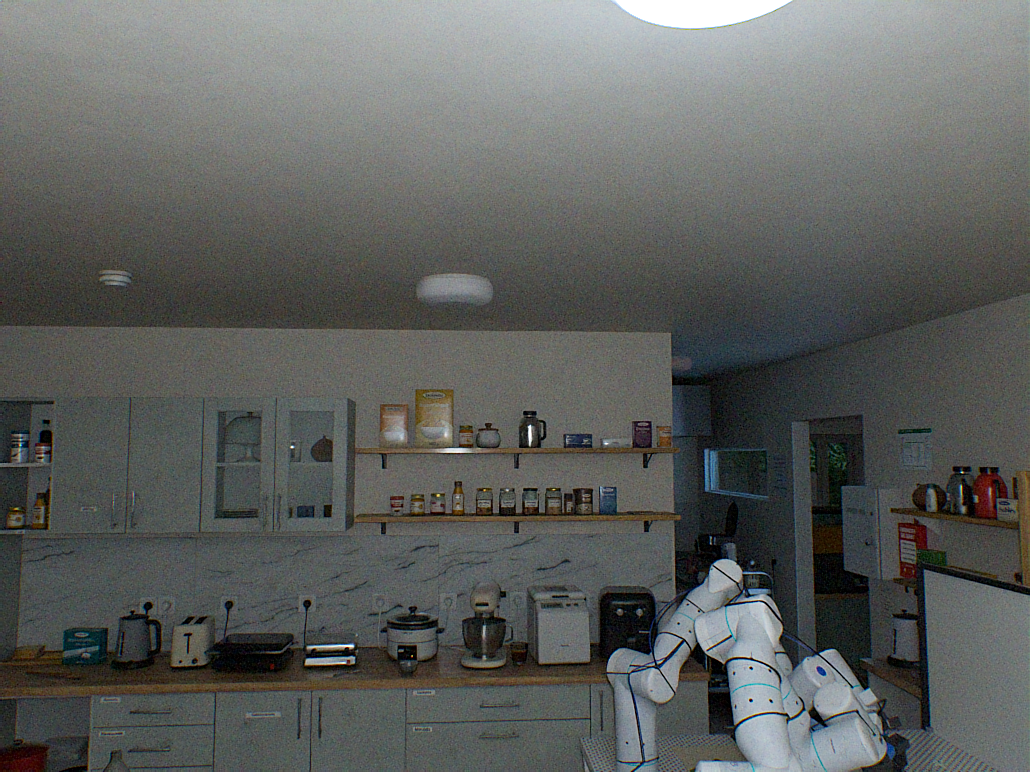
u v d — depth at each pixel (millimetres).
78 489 3704
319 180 1909
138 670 3623
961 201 2074
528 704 3531
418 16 1194
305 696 3463
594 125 1591
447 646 4068
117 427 3740
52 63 1336
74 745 3902
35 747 3572
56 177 1886
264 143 1682
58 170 1840
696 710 3583
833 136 1648
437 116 1548
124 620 3683
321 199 2052
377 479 4136
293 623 4037
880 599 4380
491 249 2555
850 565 4405
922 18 1201
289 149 1715
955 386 3737
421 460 4161
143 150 1719
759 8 1013
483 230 2338
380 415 4019
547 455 4212
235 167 1822
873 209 2141
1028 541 2703
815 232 2363
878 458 4408
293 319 3877
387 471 4143
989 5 1167
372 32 1239
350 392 4163
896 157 1765
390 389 4179
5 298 3347
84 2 1156
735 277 2965
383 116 1548
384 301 3423
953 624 2861
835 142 1680
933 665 2980
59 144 1686
